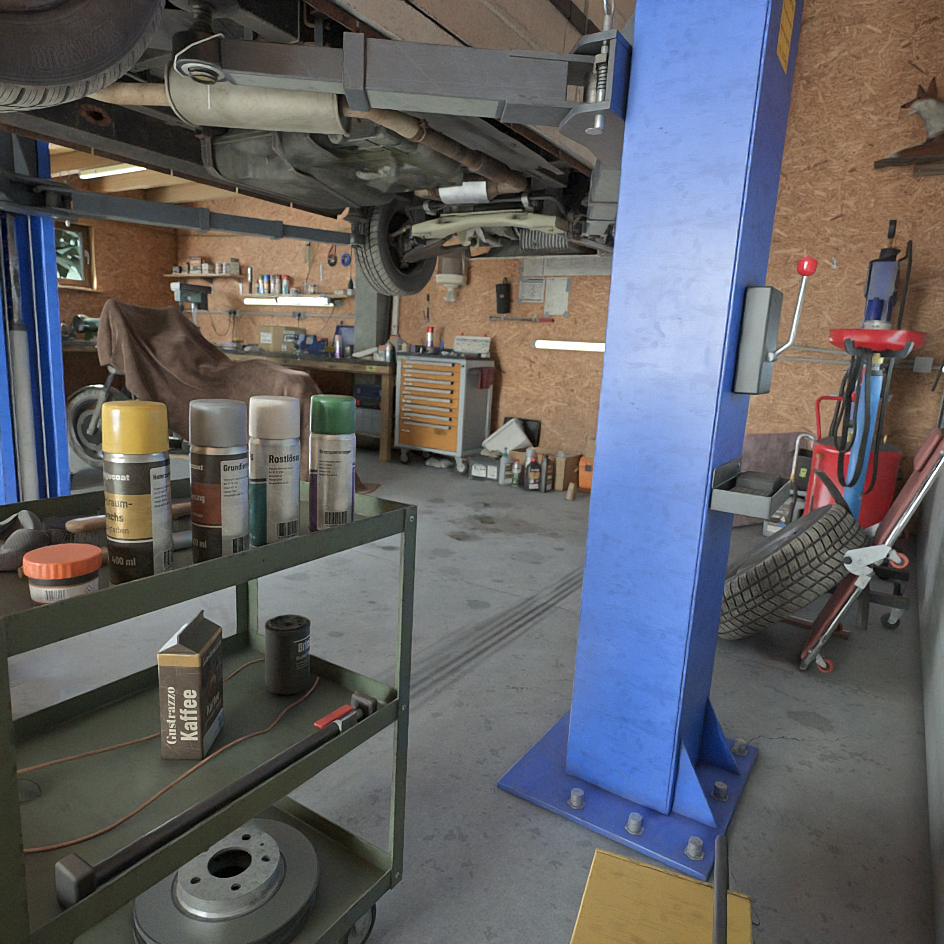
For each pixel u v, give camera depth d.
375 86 1.354
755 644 2.535
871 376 2.843
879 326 3.288
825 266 4.424
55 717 1.008
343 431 0.929
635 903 0.917
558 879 1.352
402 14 1.534
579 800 1.543
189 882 1.031
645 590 1.487
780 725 1.976
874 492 3.307
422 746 1.772
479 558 3.377
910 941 1.254
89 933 1.025
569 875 1.364
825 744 1.891
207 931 0.980
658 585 1.470
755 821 1.556
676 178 1.336
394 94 1.377
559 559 3.435
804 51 4.327
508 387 5.835
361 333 6.419
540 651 2.371
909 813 1.616
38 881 0.728
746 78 1.246
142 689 1.124
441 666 2.219
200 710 0.931
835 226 4.364
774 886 1.366
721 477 1.445
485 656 2.309
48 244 3.135
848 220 4.321
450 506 4.434
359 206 3.089
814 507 3.480
